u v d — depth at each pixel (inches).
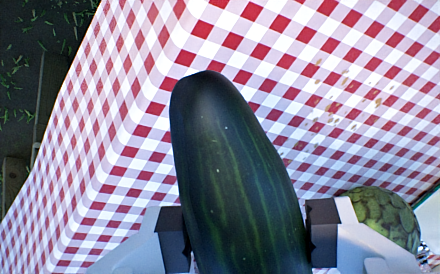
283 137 16.17
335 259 5.77
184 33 12.09
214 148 4.96
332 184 19.25
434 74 15.72
